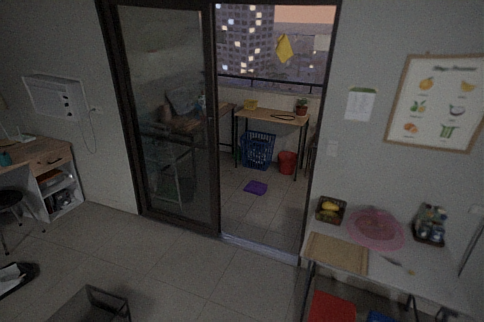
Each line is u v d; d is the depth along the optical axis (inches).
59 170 131.58
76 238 118.50
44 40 107.64
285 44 131.56
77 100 110.70
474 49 64.30
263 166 169.67
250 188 147.58
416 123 72.83
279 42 132.64
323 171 87.67
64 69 110.15
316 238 77.99
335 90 76.70
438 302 64.26
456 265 85.04
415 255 74.59
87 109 114.25
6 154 108.38
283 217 130.50
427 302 93.46
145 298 95.61
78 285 100.22
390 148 77.77
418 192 80.01
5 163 107.05
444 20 63.90
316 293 77.12
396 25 66.65
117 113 109.74
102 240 117.43
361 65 72.15
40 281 102.28
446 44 65.22
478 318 89.66
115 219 128.14
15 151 117.22
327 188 89.58
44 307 94.56
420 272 70.26
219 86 167.91
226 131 179.44
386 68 70.54
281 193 146.53
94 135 119.60
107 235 119.79
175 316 90.49
